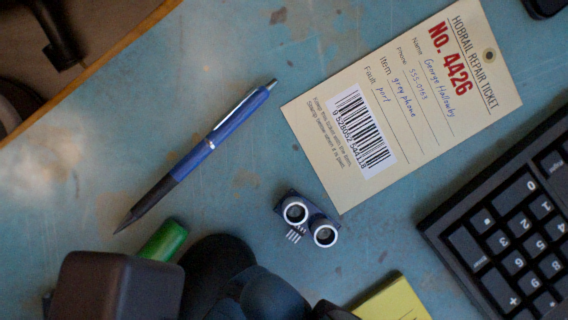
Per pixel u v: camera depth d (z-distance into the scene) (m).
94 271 0.106
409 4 0.329
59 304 0.107
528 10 0.342
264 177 0.331
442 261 0.355
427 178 0.353
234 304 0.231
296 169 0.334
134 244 0.323
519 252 0.360
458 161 0.355
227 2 0.308
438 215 0.347
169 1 0.305
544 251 0.356
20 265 0.312
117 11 1.049
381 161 0.343
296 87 0.325
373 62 0.330
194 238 0.330
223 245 0.317
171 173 0.311
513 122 0.357
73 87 0.303
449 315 0.374
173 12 0.303
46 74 1.044
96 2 1.039
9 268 0.311
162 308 0.116
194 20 0.307
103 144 0.308
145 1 1.055
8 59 1.028
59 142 0.304
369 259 0.355
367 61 0.329
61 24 0.946
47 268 0.316
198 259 0.310
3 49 1.023
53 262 0.316
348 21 0.324
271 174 0.332
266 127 0.326
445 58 0.338
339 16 0.322
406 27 0.332
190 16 0.306
